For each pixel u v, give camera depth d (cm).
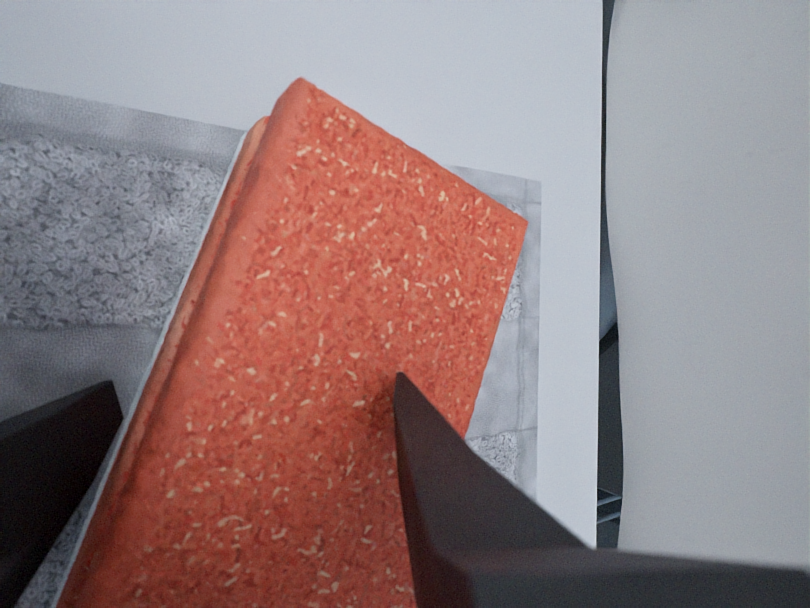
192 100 13.4
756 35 17.1
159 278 12.7
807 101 15.8
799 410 17.0
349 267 10.5
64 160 11.7
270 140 9.9
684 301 20.0
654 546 21.8
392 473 11.2
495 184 18.4
